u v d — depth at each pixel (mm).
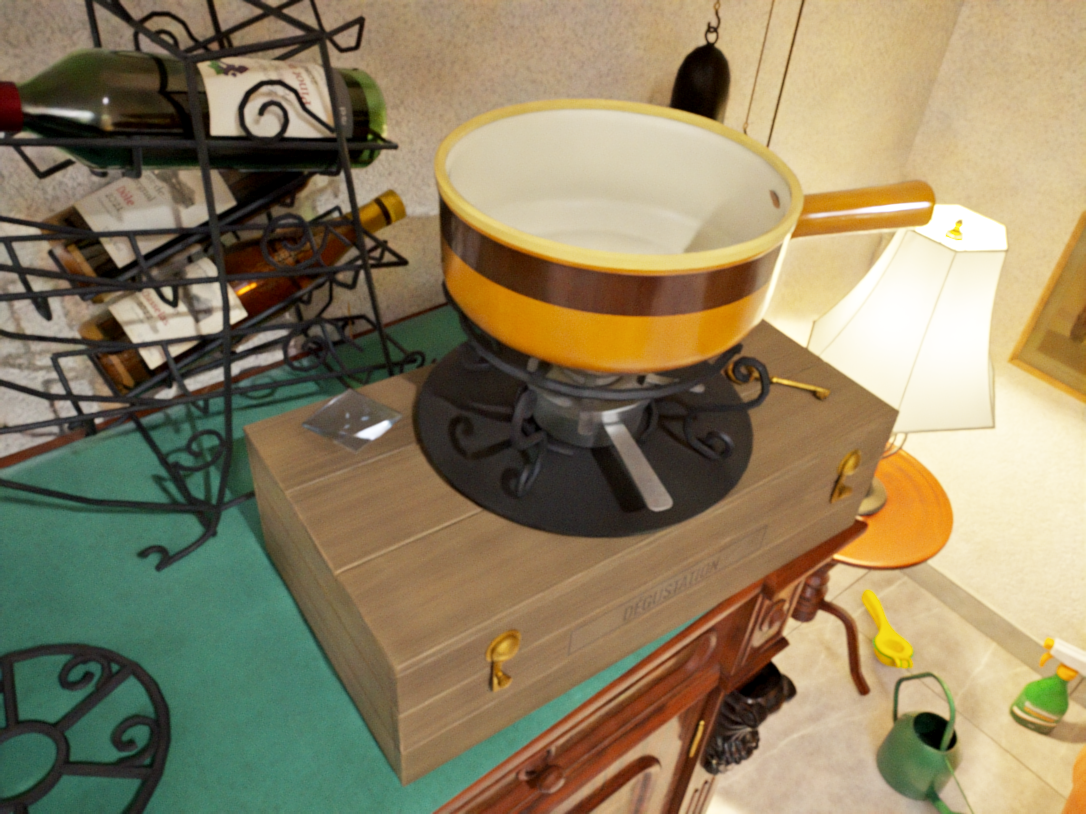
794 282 1646
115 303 821
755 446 682
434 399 687
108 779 584
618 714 812
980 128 1544
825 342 1356
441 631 528
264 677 652
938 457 1853
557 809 840
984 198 1583
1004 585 1838
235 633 680
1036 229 1531
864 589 1987
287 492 610
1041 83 1442
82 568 717
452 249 536
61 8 668
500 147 627
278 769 598
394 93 889
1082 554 1677
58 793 575
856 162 1553
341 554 569
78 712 601
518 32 946
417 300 1062
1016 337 1628
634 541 596
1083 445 1601
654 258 469
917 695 1780
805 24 1252
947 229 1236
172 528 757
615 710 806
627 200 684
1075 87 1405
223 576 721
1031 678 1832
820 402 732
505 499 608
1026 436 1681
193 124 559
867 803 1594
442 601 546
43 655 638
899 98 1528
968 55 1516
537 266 486
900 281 1241
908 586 2003
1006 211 1560
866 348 1289
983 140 1548
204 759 600
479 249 507
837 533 806
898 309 1250
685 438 672
